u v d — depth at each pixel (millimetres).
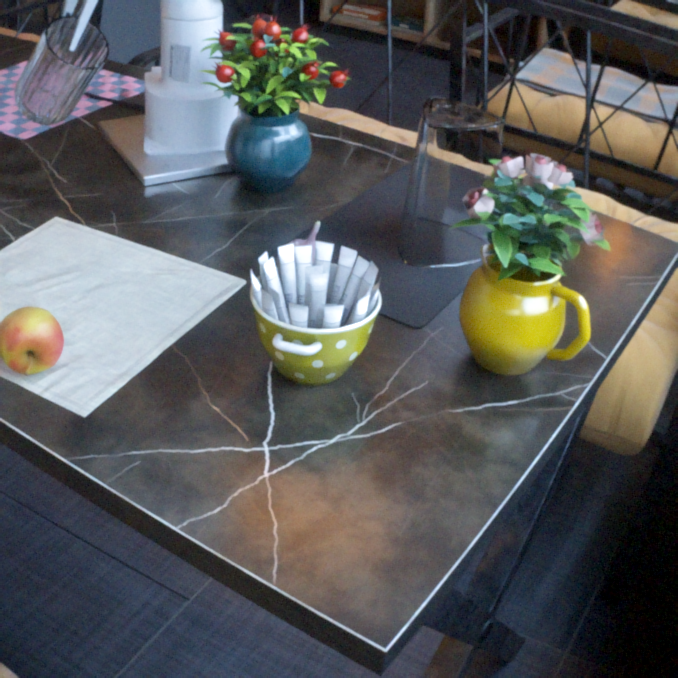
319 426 809
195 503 731
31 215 1113
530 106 2254
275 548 694
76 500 1777
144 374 863
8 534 1696
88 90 1464
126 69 1552
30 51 1643
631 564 1533
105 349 892
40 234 1073
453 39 2161
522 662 1476
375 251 1052
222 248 1054
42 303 954
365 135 1334
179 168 1195
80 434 793
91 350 890
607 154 2131
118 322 929
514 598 1593
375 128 2012
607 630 1524
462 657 1086
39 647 1489
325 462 772
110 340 904
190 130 1214
